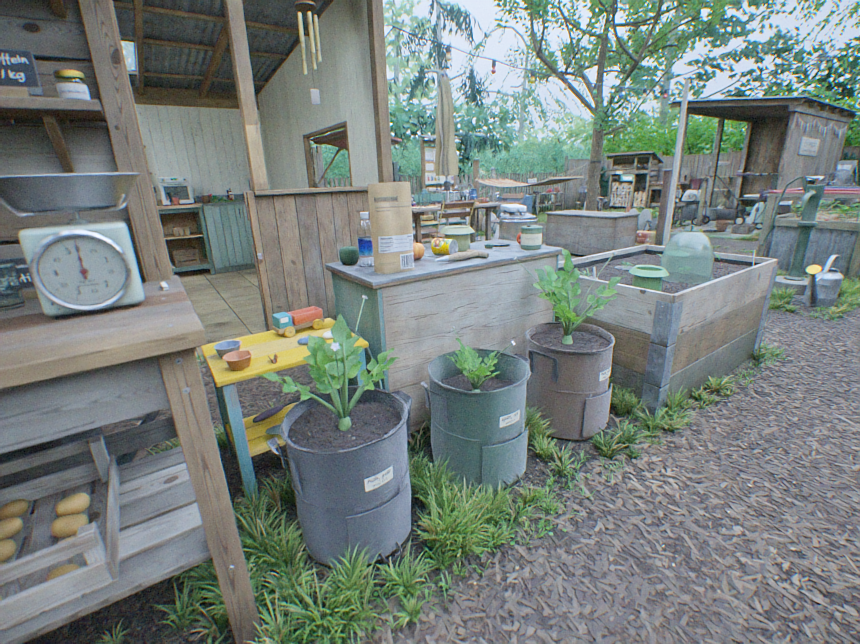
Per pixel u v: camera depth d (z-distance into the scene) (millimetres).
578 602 1088
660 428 1807
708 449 1674
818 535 1250
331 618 989
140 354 682
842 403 1954
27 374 604
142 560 866
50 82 938
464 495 1346
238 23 2446
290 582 1117
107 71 962
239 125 5627
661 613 1051
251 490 1452
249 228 5489
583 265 2575
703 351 2024
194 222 5574
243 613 946
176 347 711
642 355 1879
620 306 1920
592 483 1512
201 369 2575
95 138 1007
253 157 2670
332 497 1107
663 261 2642
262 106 5557
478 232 8330
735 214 8601
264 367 1379
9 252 968
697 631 1003
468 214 4821
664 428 1808
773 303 3362
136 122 1100
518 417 1425
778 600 1064
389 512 1174
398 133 16842
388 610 1083
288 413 1249
